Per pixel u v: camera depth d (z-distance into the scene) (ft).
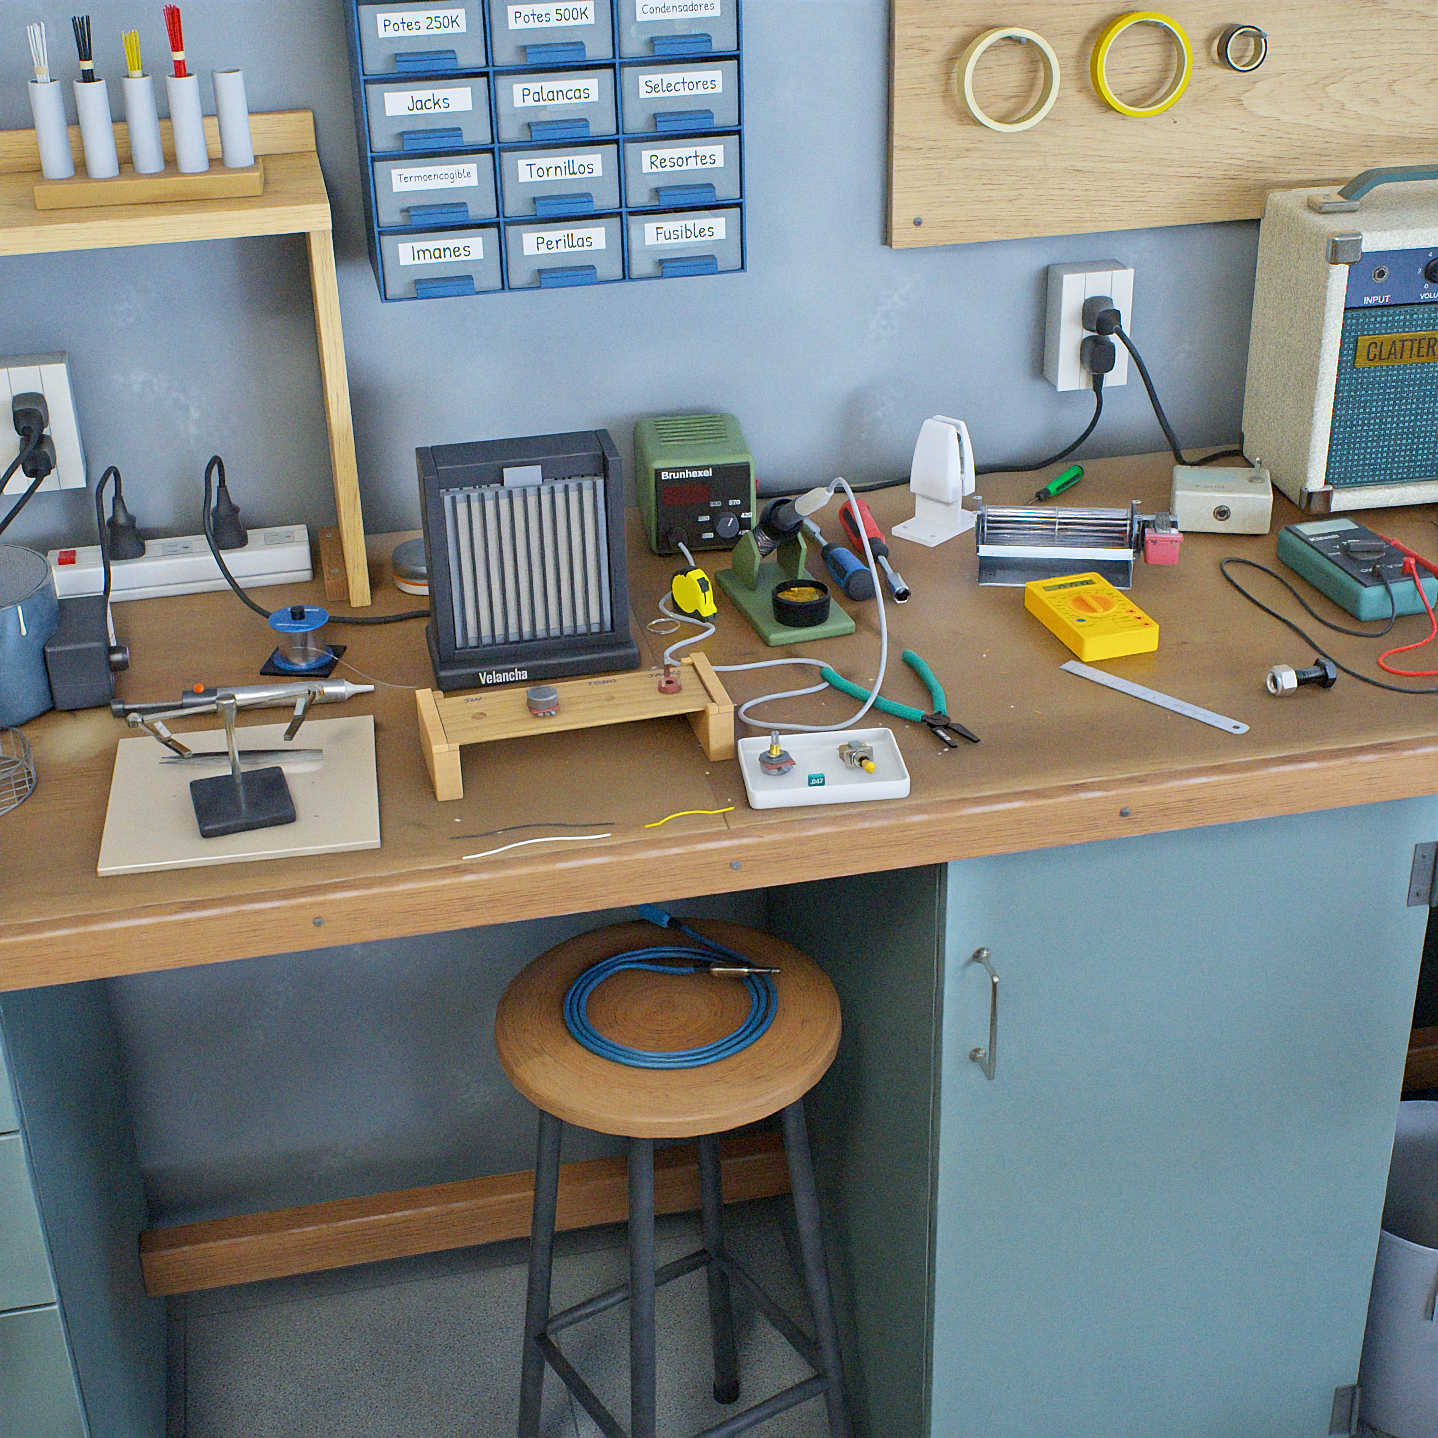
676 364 6.836
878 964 6.246
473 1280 8.099
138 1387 6.844
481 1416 7.499
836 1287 7.393
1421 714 5.631
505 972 7.730
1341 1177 6.228
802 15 6.428
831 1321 6.516
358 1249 7.486
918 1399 6.410
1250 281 7.135
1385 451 6.712
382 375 6.647
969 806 5.267
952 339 7.000
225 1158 7.832
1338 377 6.573
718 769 5.457
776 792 5.254
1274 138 6.856
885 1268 6.629
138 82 5.693
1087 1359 6.340
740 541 6.331
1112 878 5.564
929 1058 5.811
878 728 5.521
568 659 5.903
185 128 5.739
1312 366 6.542
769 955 6.349
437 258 6.006
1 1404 5.558
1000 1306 6.167
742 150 6.061
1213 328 7.184
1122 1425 6.500
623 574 5.875
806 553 6.647
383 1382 7.651
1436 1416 7.218
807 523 6.727
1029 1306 6.192
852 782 5.358
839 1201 7.174
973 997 5.641
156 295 6.391
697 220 6.116
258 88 6.190
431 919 5.064
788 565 6.395
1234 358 7.251
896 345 6.968
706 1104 5.746
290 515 6.787
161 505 6.682
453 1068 7.869
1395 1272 6.979
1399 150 6.967
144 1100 7.646
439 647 5.858
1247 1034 5.903
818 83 6.530
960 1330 6.176
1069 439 7.255
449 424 6.764
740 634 6.150
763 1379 7.621
